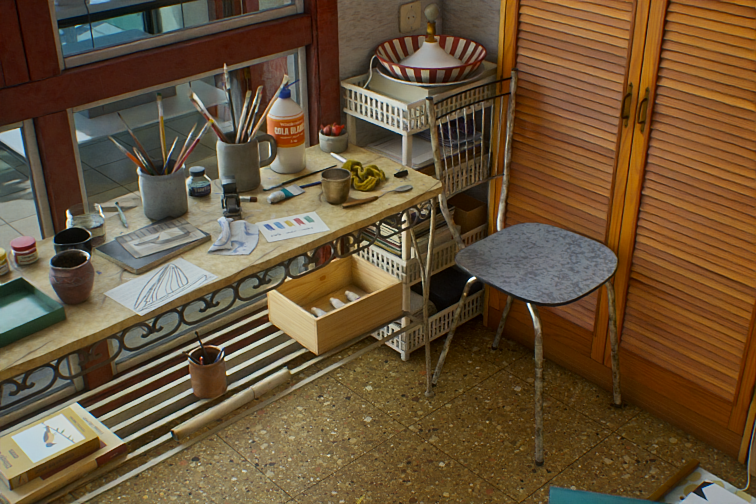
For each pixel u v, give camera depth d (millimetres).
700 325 2457
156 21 4830
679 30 2214
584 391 2772
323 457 2531
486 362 2901
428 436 2602
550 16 2477
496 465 2499
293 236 2192
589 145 2526
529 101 2628
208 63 2361
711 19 2145
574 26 2439
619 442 2575
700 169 2296
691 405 2557
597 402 2727
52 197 2206
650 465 2495
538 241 2610
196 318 2901
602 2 2344
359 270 2757
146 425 2648
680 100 2284
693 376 2529
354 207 2323
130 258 2083
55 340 1830
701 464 2497
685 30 2205
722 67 2170
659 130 2345
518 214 2809
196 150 4350
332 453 2544
